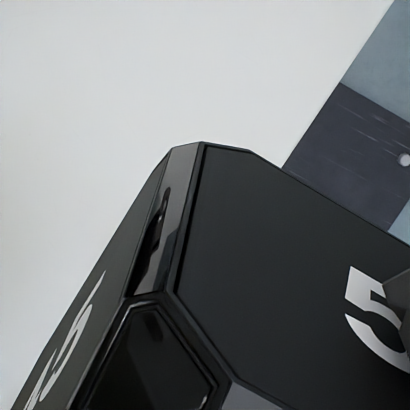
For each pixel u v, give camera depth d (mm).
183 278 73
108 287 86
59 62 327
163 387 65
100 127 340
